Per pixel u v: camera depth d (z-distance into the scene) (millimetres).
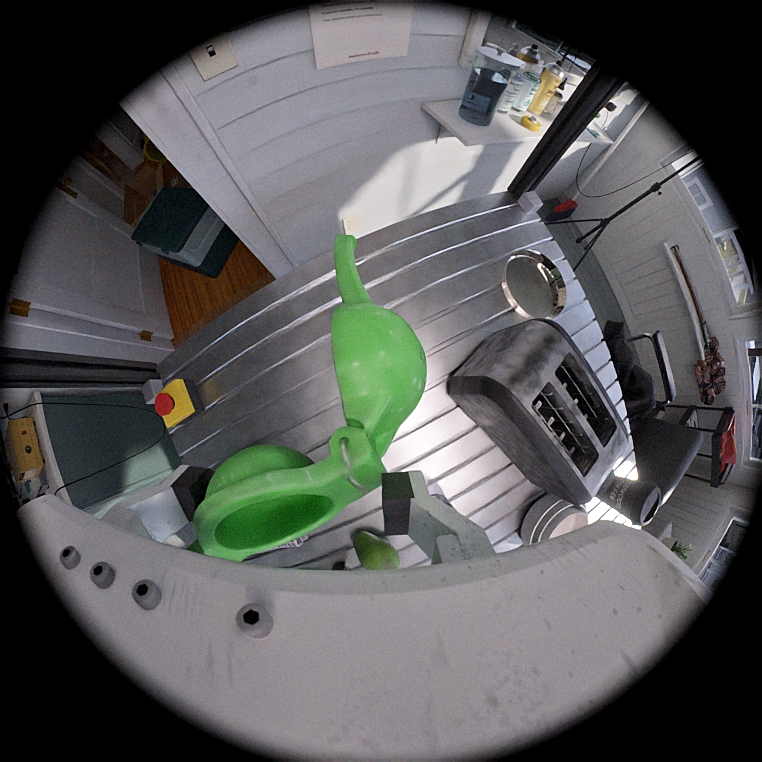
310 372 428
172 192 860
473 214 438
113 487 649
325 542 429
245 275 1288
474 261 438
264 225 644
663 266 875
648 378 718
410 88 365
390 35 194
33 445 334
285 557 426
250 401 424
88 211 557
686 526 779
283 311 425
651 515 301
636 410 779
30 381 125
